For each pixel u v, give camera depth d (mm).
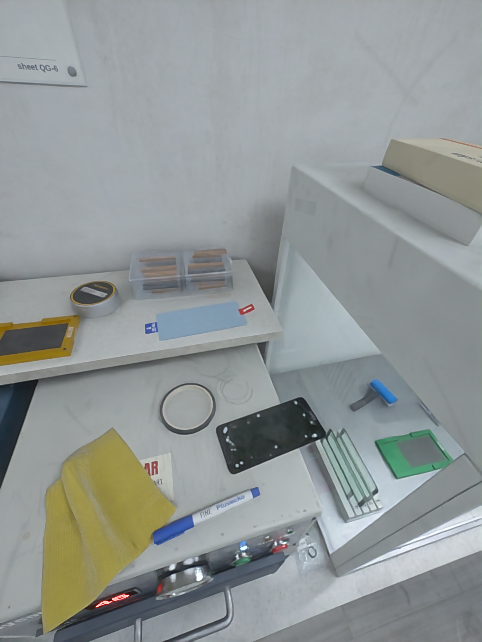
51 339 451
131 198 553
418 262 273
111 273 614
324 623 1049
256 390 490
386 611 1080
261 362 538
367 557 438
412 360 296
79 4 384
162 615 515
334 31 469
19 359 419
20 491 363
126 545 323
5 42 387
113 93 448
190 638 423
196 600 487
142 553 321
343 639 1023
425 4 477
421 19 489
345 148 595
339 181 428
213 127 511
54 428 425
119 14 398
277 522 349
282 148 563
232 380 504
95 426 430
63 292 556
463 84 574
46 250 576
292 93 508
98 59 421
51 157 481
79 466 367
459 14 498
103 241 593
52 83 423
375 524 404
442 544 610
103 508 349
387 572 572
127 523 340
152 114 477
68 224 555
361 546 451
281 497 368
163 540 322
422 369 285
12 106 430
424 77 547
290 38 460
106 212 558
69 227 559
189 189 569
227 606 449
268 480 383
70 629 391
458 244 277
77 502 334
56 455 396
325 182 421
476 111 617
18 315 501
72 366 428
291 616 520
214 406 454
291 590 546
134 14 402
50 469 383
